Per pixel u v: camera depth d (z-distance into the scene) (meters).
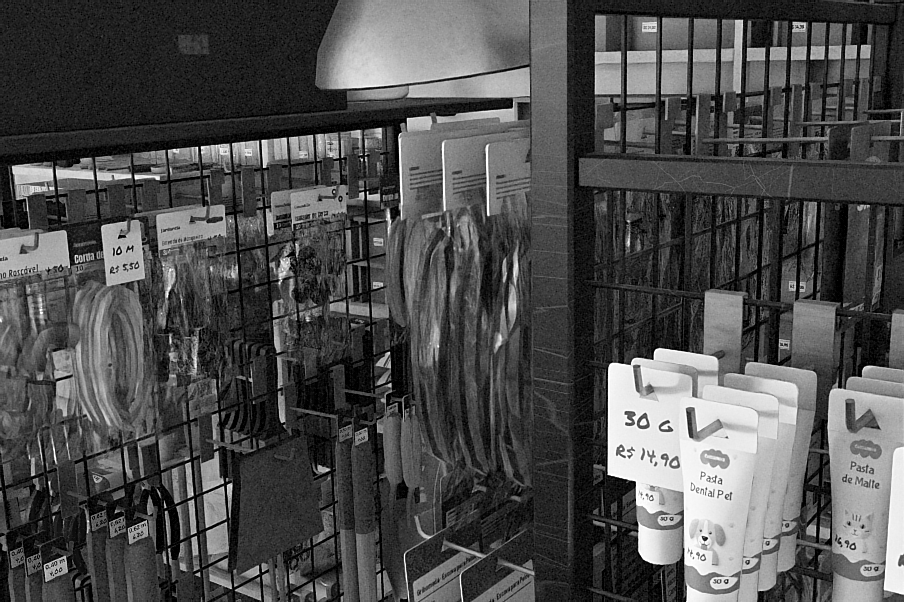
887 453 0.479
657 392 0.525
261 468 1.272
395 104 1.350
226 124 1.076
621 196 0.698
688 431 0.448
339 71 0.716
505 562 0.784
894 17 1.139
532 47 0.620
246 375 1.403
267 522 1.289
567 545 0.674
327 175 1.495
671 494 0.541
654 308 0.756
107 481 3.853
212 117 1.086
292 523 1.324
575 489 0.668
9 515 1.196
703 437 0.454
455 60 0.678
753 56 2.095
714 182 0.576
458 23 0.680
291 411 1.480
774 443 0.483
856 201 0.534
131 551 1.127
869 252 0.546
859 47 1.069
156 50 1.022
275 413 1.577
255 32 1.120
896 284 2.425
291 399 1.477
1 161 1.089
